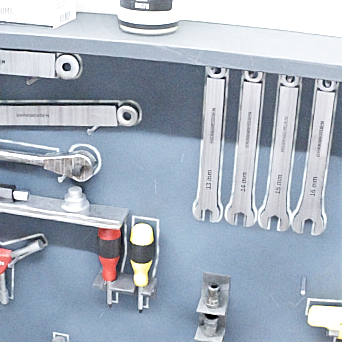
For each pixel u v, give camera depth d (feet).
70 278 3.018
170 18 2.287
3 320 3.208
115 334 3.098
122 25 2.313
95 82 2.619
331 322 2.737
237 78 2.501
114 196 2.804
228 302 2.903
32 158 2.741
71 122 2.678
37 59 2.611
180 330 3.014
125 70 2.575
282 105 2.488
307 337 2.899
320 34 2.435
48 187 2.850
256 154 2.607
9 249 3.024
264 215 2.680
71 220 2.717
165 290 2.942
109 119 2.640
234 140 2.602
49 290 3.071
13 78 2.680
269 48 2.230
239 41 2.286
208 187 2.680
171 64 2.530
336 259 2.719
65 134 2.734
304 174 2.600
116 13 2.554
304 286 2.708
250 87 2.485
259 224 2.724
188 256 2.849
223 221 2.750
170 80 2.556
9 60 2.634
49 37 2.281
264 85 2.491
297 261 2.757
